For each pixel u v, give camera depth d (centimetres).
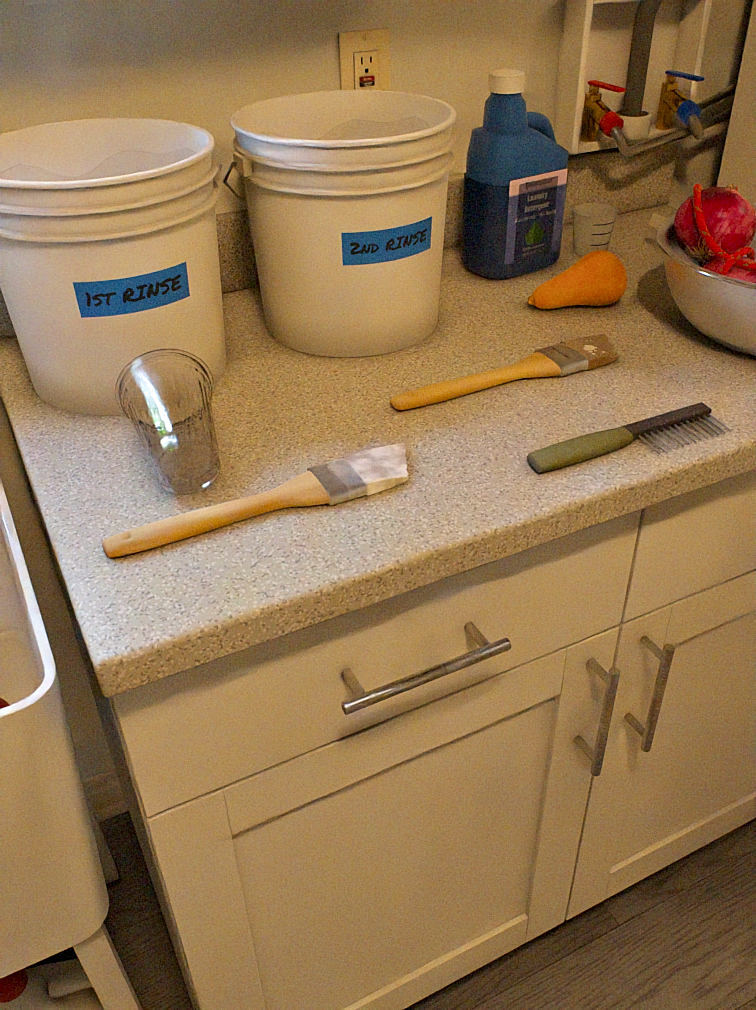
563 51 123.7
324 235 93.9
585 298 110.7
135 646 65.4
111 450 87.3
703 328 101.4
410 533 75.8
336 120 108.4
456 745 96.3
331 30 109.2
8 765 67.9
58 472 84.3
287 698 78.7
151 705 71.7
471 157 114.3
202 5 101.3
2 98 97.1
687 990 134.0
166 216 83.5
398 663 83.3
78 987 113.3
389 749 89.7
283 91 110.4
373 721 86.1
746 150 132.8
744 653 115.9
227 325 110.4
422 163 92.5
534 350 103.5
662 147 139.1
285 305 101.4
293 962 104.2
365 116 108.0
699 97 140.0
